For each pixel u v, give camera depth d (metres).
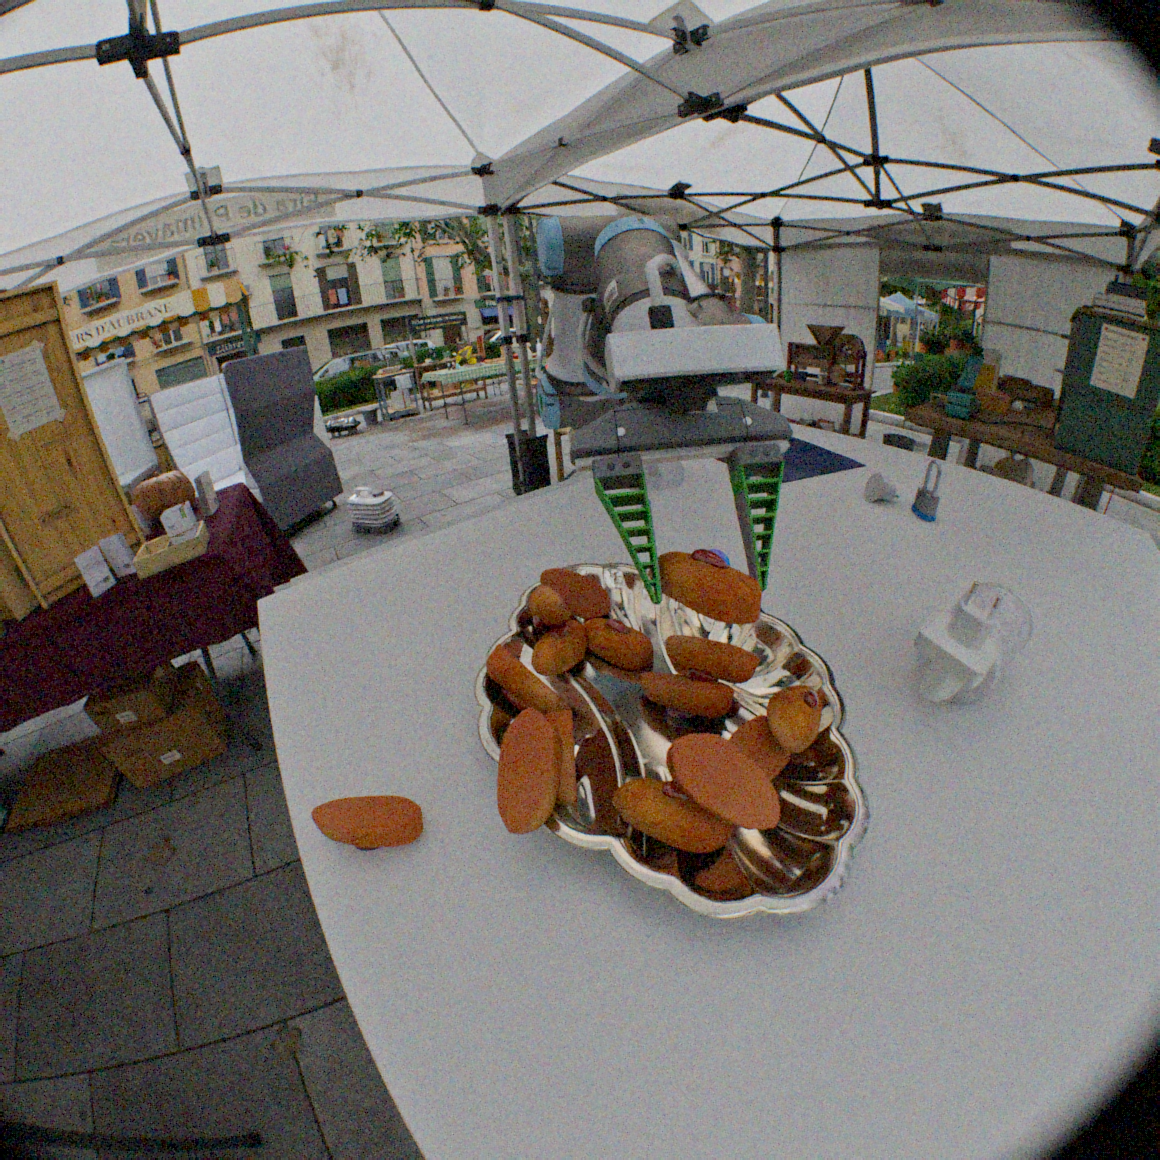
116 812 0.988
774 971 0.146
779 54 0.653
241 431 2.330
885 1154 0.053
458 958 0.174
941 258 2.135
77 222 1.032
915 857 0.173
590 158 1.384
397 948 0.178
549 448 4.035
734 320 0.349
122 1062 0.375
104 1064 0.352
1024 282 1.695
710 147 1.992
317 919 0.790
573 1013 0.146
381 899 0.203
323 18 0.765
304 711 0.342
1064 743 0.188
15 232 0.840
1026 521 0.474
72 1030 0.386
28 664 0.692
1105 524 0.427
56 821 0.906
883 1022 0.106
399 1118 0.420
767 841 0.207
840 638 0.346
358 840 0.216
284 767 0.289
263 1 0.604
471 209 1.973
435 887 0.211
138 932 0.671
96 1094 0.283
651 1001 0.146
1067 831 0.139
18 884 0.666
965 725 0.236
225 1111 0.362
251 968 0.660
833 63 0.572
